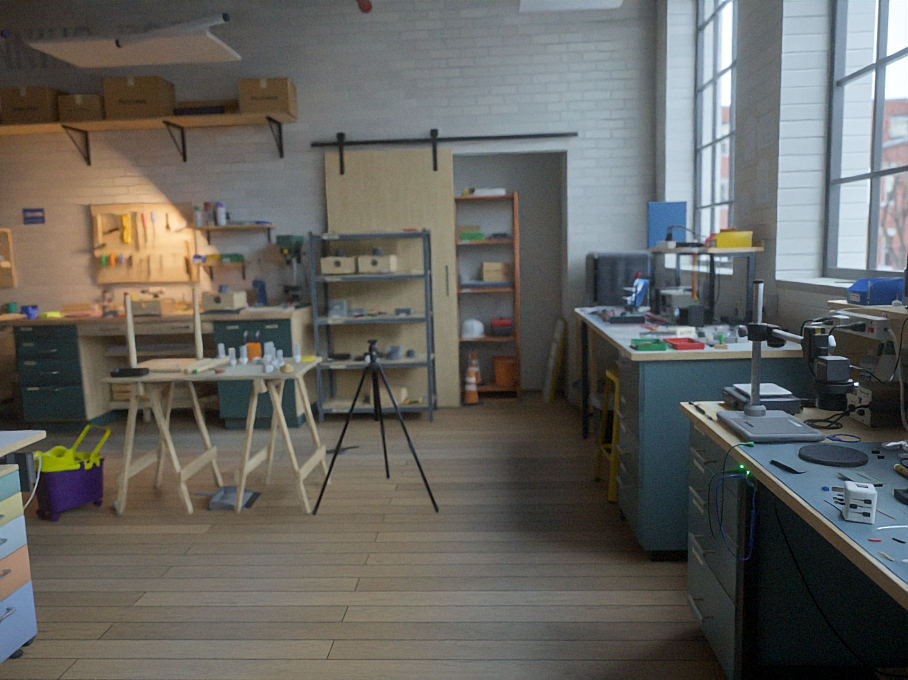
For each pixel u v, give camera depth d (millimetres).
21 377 5351
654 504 2870
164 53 4872
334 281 5314
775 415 2026
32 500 3912
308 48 5588
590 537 3185
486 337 6112
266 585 2821
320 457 3920
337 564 2991
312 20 5558
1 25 5696
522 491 3811
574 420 5315
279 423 3532
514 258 6310
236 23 5593
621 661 2233
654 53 5451
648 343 2909
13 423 5796
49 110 5436
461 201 6321
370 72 5587
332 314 5412
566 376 6109
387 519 3474
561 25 5461
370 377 5845
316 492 3898
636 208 5614
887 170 2687
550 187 6262
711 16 4761
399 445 4784
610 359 5786
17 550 2309
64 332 5285
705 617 2102
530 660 2254
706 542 2161
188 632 2487
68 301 5973
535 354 6469
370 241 5694
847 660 1913
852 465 1617
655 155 5552
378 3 5513
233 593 2763
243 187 5763
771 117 3238
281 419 3532
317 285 5838
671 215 4551
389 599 2677
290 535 3314
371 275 5294
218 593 2767
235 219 5802
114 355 5619
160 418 3568
